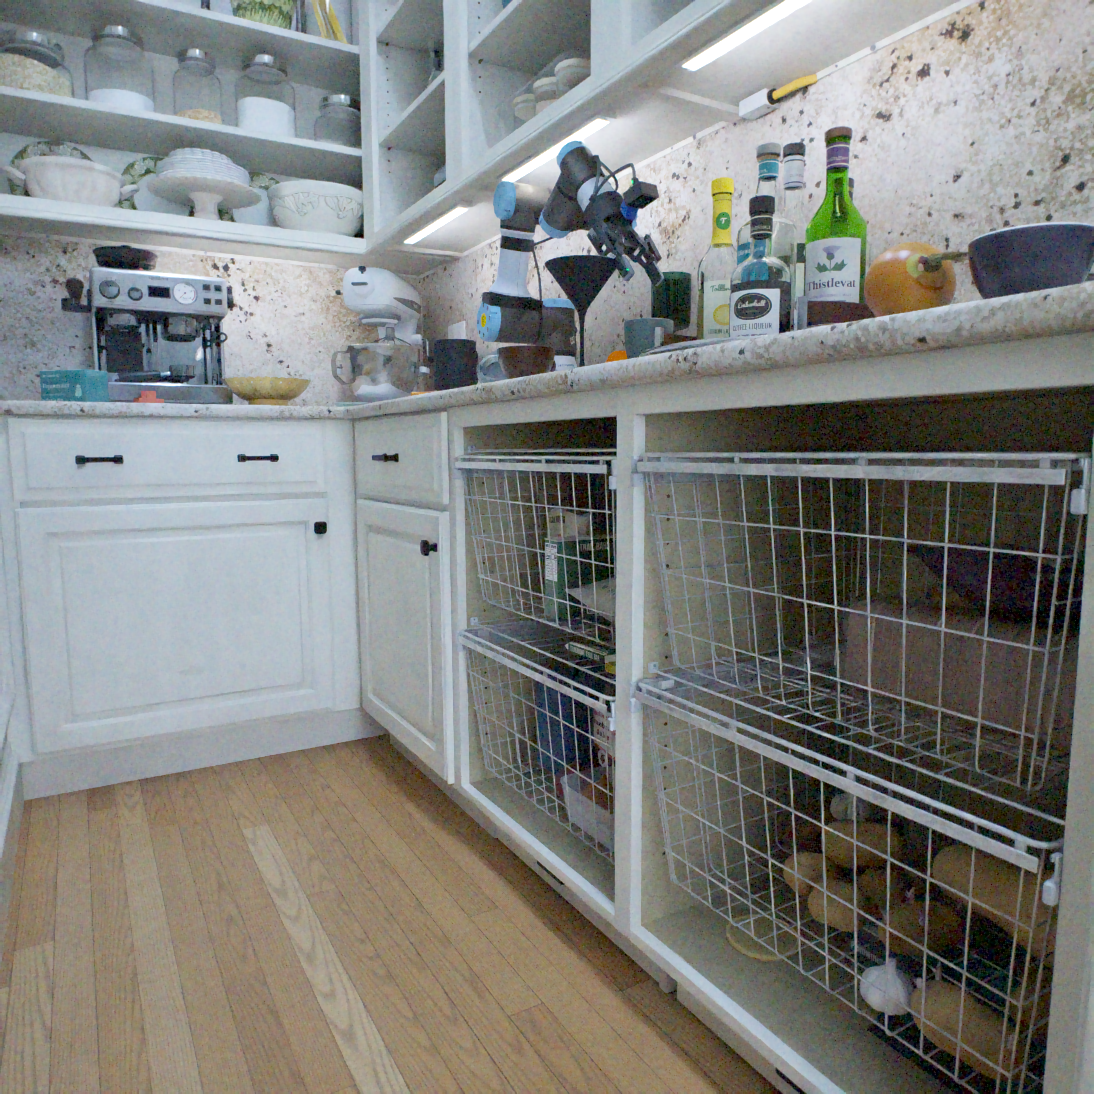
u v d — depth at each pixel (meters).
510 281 1.706
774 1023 0.945
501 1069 1.053
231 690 2.001
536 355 1.350
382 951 1.307
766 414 1.178
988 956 1.066
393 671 1.892
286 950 1.309
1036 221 1.020
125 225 2.048
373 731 2.300
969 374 0.660
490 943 1.327
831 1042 0.913
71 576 1.802
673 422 1.092
